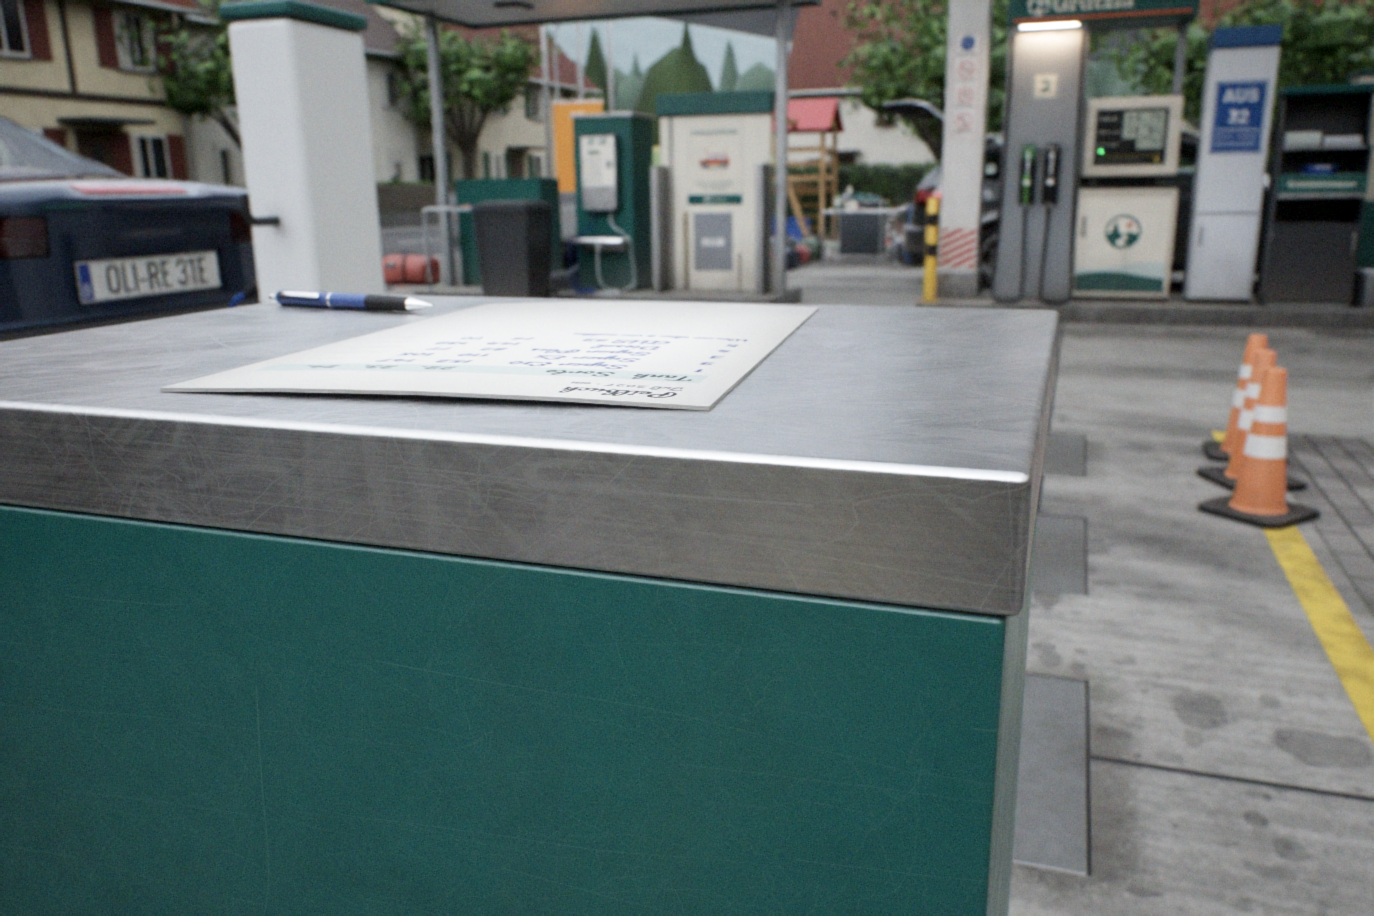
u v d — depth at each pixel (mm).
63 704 413
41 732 421
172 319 628
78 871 435
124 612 389
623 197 9368
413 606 344
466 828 360
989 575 279
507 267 8837
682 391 375
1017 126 8160
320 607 357
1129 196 8005
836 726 305
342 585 352
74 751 417
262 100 2741
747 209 9222
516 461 318
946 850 303
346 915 390
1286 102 7603
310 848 387
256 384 396
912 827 304
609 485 310
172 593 379
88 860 431
